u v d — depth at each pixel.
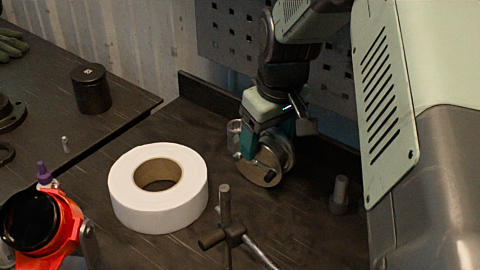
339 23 0.564
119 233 0.809
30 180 0.960
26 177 0.966
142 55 1.216
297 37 0.603
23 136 1.060
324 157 0.910
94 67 1.100
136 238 0.801
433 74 0.247
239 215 0.835
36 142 1.045
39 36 1.494
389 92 0.269
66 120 1.100
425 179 0.221
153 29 1.138
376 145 0.272
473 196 0.209
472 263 0.191
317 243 0.790
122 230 0.814
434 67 0.250
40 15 1.430
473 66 0.256
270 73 0.706
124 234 0.807
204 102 1.051
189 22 1.054
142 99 1.156
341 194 0.813
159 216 0.781
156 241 0.796
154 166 0.874
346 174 0.897
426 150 0.227
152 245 0.790
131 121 1.101
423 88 0.245
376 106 0.282
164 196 0.796
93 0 1.232
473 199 0.208
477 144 0.226
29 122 1.096
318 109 0.948
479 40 0.269
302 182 0.892
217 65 1.065
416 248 0.210
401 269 0.213
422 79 0.248
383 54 0.286
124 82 1.210
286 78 0.714
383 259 0.229
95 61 1.357
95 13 1.254
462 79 0.248
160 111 1.054
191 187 0.808
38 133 1.067
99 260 0.770
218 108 1.032
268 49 0.667
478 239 0.195
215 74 1.083
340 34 0.763
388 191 0.250
